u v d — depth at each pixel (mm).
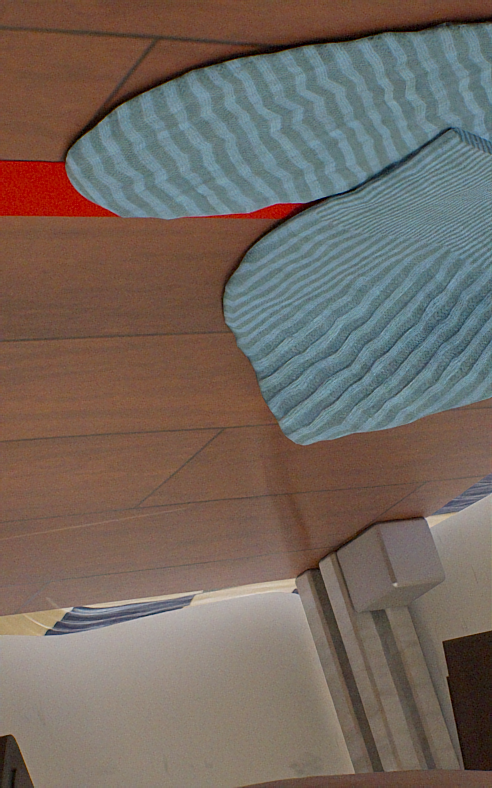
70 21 358
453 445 688
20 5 348
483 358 509
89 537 659
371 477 694
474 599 769
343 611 768
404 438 663
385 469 690
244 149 419
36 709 738
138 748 760
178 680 773
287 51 389
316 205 459
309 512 712
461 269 509
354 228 471
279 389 527
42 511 618
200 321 512
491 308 509
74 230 440
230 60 390
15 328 480
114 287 475
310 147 427
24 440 554
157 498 641
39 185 414
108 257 458
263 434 614
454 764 762
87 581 707
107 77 381
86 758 748
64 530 643
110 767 753
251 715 778
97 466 594
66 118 391
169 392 554
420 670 772
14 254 442
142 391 547
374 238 481
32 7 350
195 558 723
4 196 413
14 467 572
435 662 784
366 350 517
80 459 583
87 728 755
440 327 512
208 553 722
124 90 388
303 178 440
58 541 652
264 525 710
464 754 108
